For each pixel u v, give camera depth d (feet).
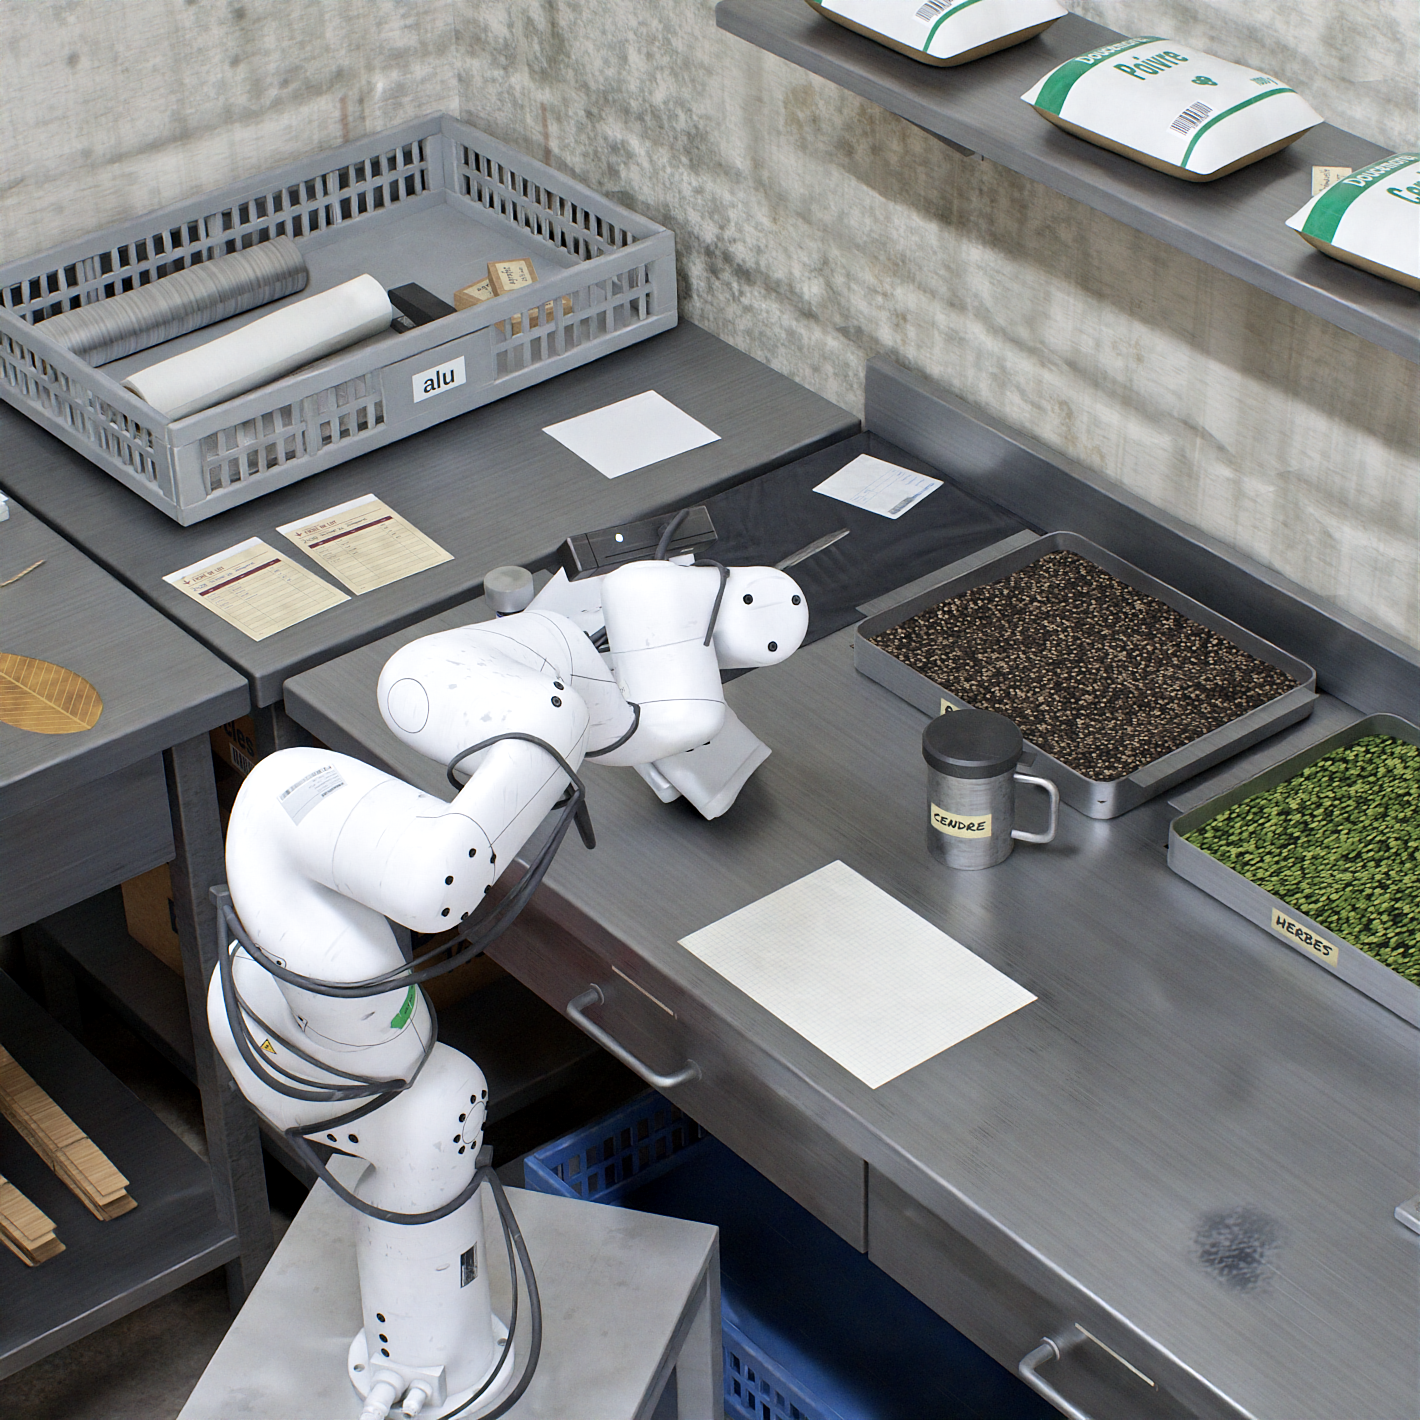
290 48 12.330
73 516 11.187
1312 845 9.567
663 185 12.111
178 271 12.320
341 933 7.777
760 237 11.773
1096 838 9.696
